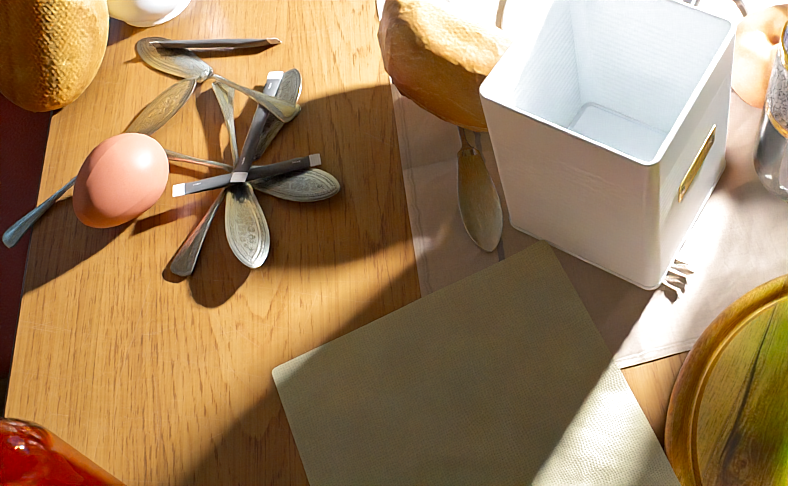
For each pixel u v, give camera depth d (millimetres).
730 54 620
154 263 725
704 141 645
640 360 656
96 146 723
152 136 792
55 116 811
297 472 630
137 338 691
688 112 579
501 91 630
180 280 715
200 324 694
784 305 653
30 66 766
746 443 604
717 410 617
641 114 750
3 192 1088
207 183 740
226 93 802
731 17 816
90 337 694
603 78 739
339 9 855
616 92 744
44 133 1131
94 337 694
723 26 624
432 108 714
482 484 617
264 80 816
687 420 620
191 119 799
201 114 801
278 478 628
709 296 678
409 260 711
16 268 1031
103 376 677
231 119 783
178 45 832
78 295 714
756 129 752
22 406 668
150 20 850
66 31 755
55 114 813
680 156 602
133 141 723
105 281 719
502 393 648
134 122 796
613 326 671
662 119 741
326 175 748
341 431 642
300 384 663
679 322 668
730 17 817
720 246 699
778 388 622
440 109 710
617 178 584
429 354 667
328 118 789
